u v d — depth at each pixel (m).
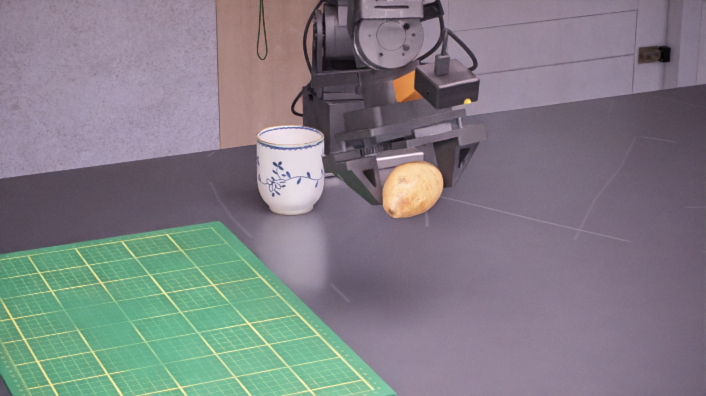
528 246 1.691
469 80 1.365
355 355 1.436
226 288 1.578
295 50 3.998
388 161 1.924
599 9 4.436
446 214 1.780
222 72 3.931
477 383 1.390
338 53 1.870
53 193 1.844
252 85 3.977
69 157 3.830
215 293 1.566
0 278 1.601
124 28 3.787
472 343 1.466
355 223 1.754
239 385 1.380
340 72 1.885
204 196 1.835
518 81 4.397
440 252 1.675
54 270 1.621
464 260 1.654
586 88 4.502
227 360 1.426
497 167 1.931
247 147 2.003
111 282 1.592
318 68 1.889
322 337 1.471
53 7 3.697
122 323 1.500
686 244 1.696
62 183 1.876
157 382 1.385
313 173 1.758
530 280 1.605
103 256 1.656
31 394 1.364
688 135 2.049
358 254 1.669
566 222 1.757
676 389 1.380
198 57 3.891
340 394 1.364
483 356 1.441
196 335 1.475
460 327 1.499
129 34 3.797
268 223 1.754
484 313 1.529
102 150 3.861
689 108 2.161
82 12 3.731
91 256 1.656
